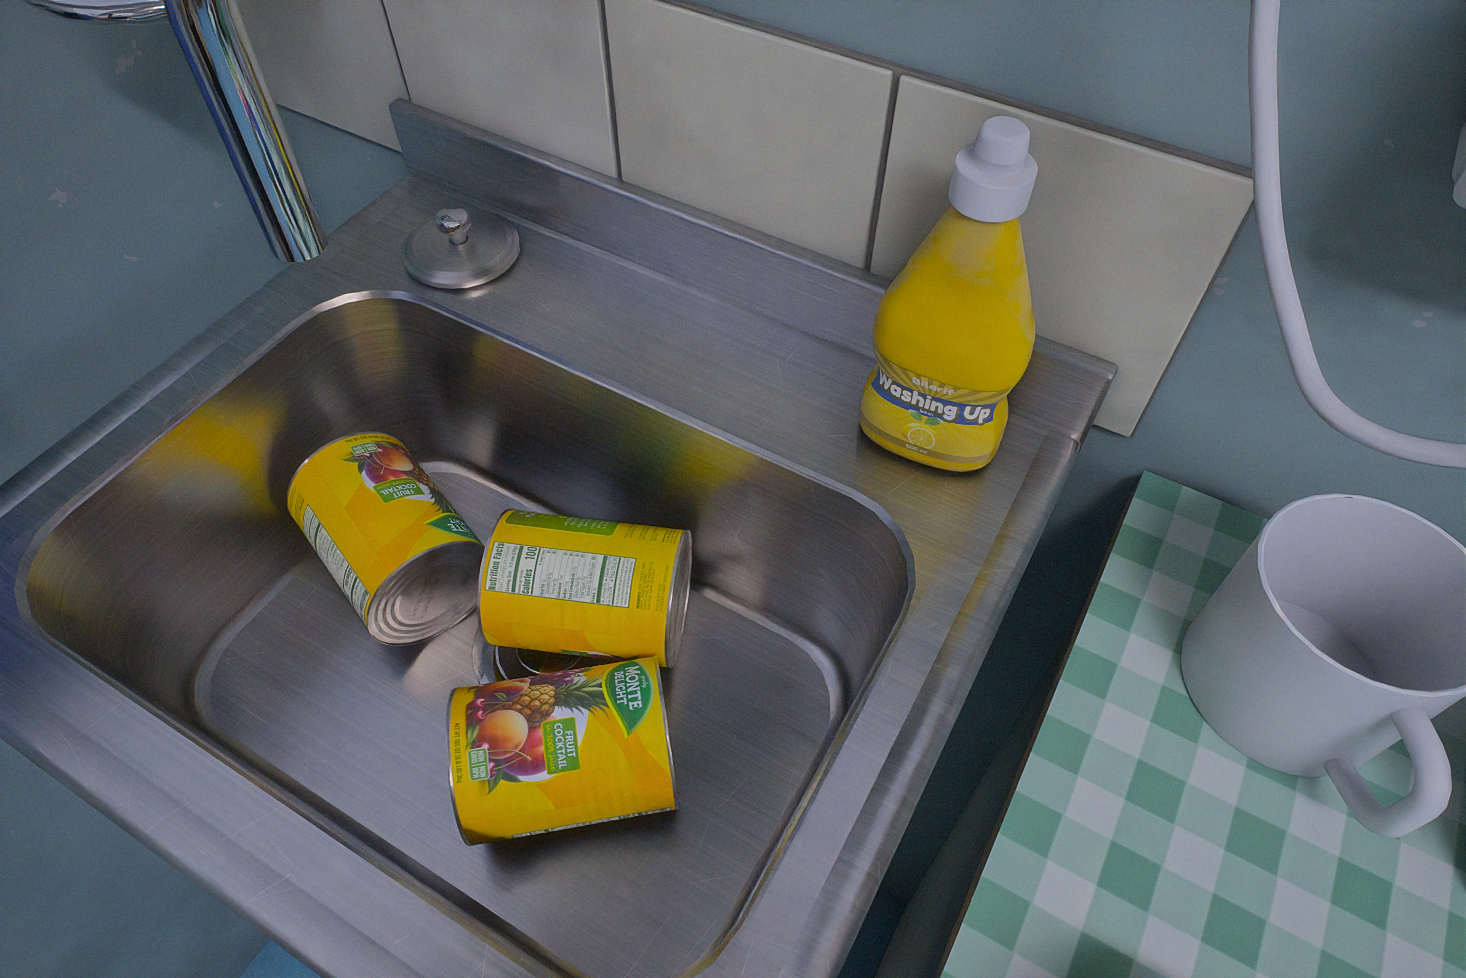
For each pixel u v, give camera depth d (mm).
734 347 517
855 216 463
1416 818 328
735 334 523
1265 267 292
